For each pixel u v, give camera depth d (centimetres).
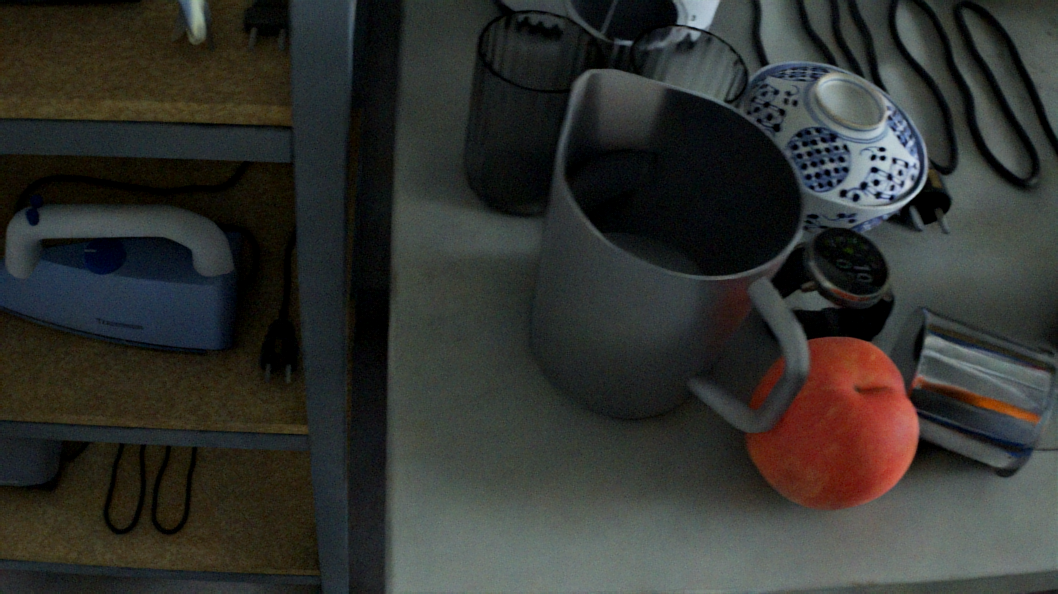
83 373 90.7
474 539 45.8
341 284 74.3
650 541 47.1
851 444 43.8
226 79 60.3
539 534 46.4
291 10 53.7
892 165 54.5
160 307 89.6
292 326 94.7
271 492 127.2
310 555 123.2
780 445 45.2
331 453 96.1
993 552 49.4
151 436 91.6
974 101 70.9
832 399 44.5
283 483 128.2
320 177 64.8
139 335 91.8
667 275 39.9
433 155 59.2
